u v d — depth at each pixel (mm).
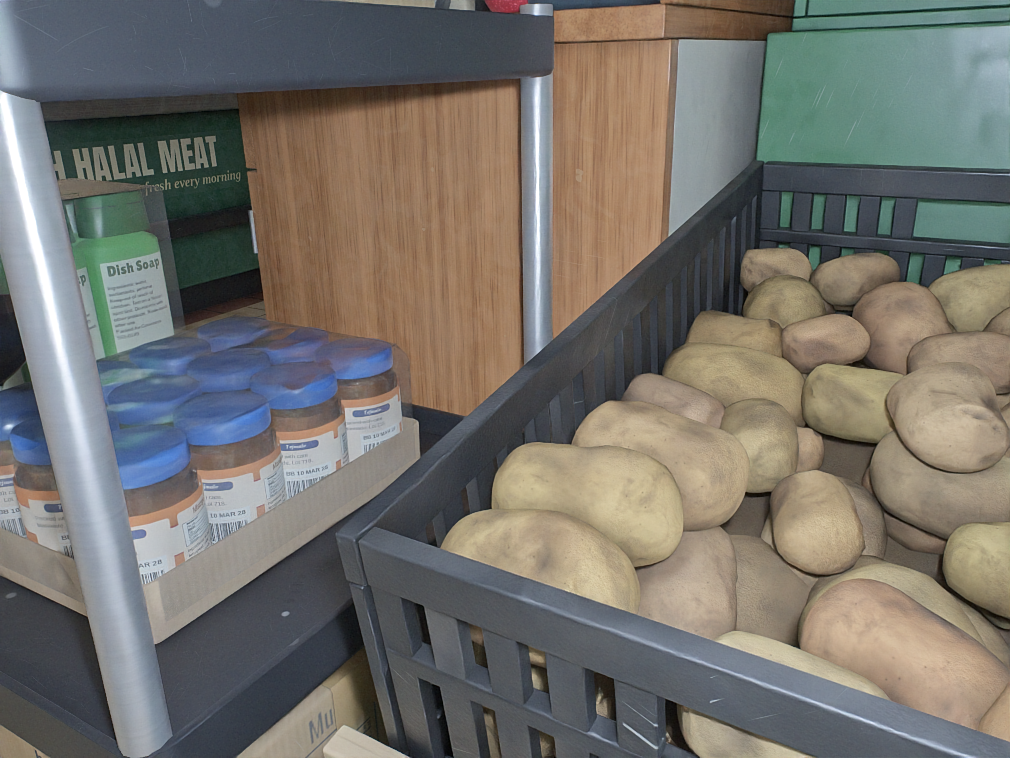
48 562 557
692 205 772
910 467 439
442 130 801
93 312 819
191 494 541
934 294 639
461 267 841
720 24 751
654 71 677
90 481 363
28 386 791
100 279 823
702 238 621
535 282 685
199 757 440
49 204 326
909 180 669
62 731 444
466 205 814
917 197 672
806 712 242
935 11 704
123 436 544
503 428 411
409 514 354
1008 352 526
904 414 424
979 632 366
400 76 483
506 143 769
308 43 419
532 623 290
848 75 742
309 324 984
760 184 729
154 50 348
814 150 776
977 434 400
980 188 646
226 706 450
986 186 643
